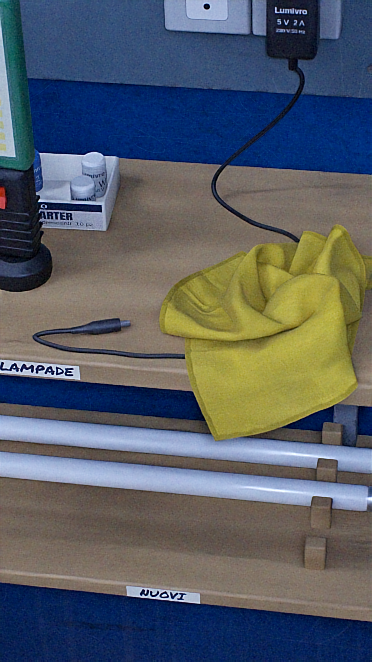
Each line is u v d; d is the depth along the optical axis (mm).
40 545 1607
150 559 1589
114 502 1650
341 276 1356
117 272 1412
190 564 1582
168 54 1474
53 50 1491
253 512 1634
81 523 1629
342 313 1285
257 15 1385
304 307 1322
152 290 1391
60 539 1613
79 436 1698
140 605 1943
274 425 1310
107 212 1457
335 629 1913
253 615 1922
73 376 1331
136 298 1383
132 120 1528
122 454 1705
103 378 1327
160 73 1487
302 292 1325
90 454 1706
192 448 1681
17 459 1667
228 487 1633
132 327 1353
